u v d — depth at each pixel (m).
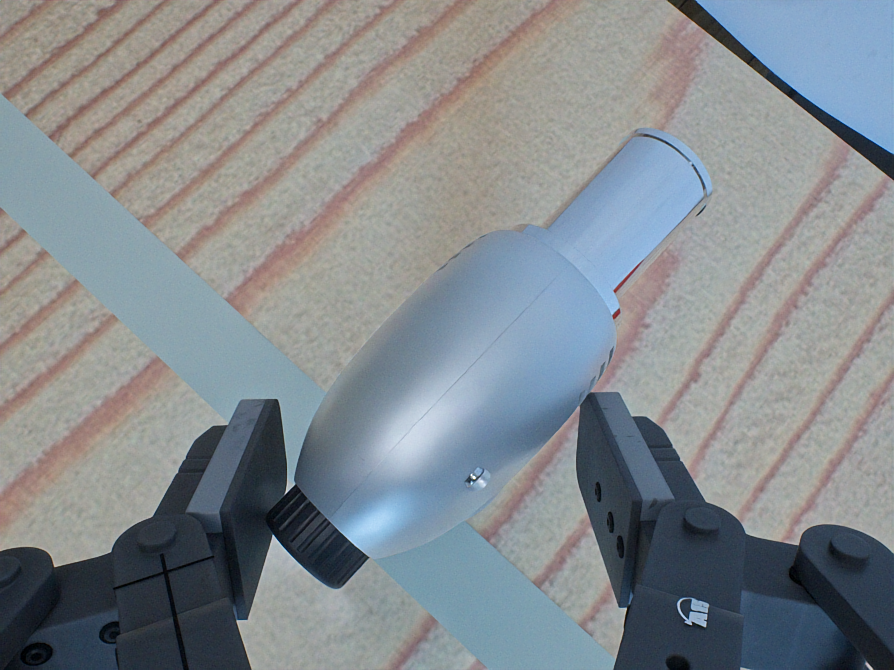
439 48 0.315
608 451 0.120
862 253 0.305
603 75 0.318
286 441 0.269
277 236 0.289
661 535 0.097
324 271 0.287
